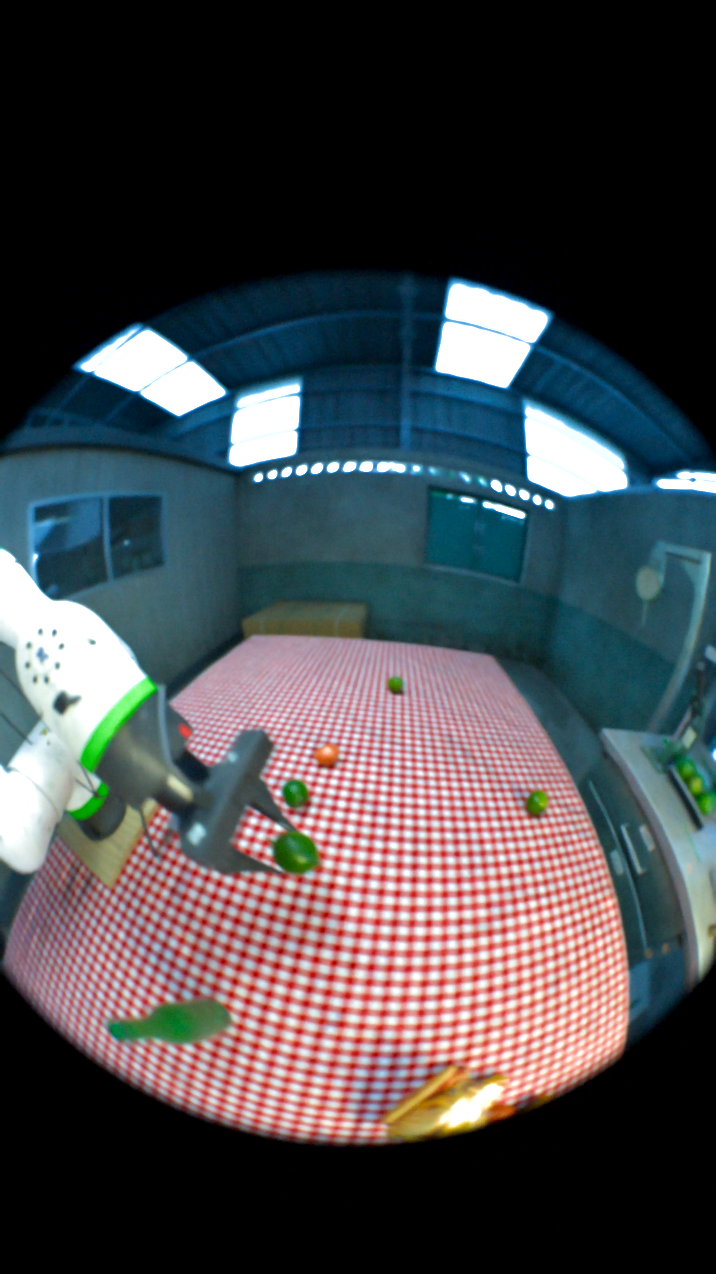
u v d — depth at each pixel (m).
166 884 0.279
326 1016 0.147
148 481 1.032
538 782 0.499
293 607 2.709
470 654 1.154
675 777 0.252
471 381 0.969
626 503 0.785
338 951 0.240
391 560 2.697
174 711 0.185
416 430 1.720
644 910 0.146
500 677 0.963
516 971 0.171
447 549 2.586
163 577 1.707
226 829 0.150
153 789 0.142
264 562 2.854
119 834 0.312
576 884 0.268
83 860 0.230
